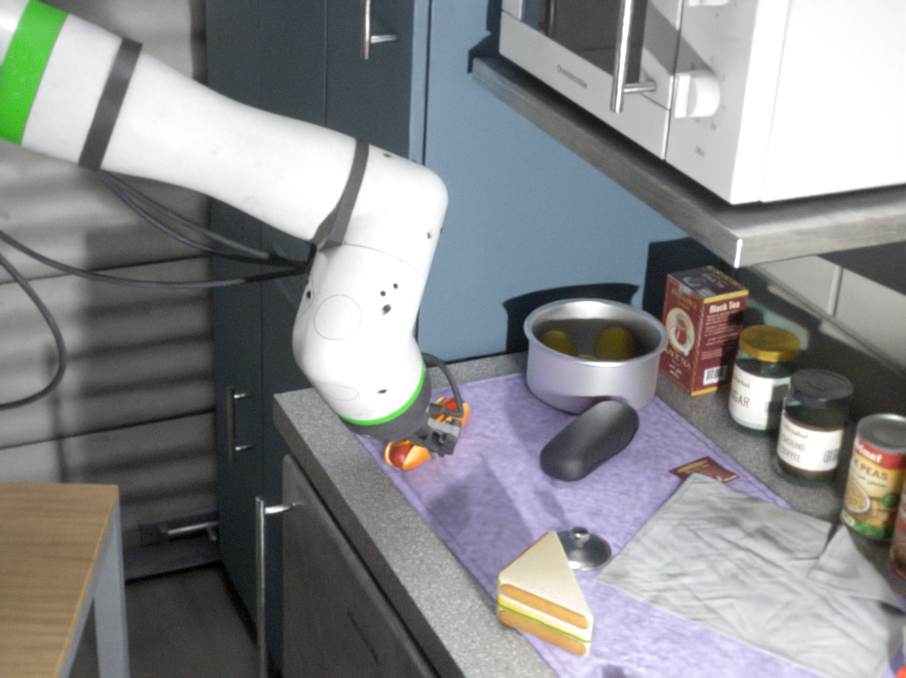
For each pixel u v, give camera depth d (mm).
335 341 1335
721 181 1322
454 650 1398
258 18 2206
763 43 1253
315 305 1357
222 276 2602
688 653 1404
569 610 1379
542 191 1853
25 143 1335
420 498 1612
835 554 1549
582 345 1909
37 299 1222
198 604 2913
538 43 1593
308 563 1772
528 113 1606
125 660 1876
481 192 1818
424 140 1762
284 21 2098
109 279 1433
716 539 1568
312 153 1367
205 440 2914
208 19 2445
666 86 1379
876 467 1556
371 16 1708
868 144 1346
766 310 1964
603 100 1487
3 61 1286
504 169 1817
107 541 1737
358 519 1581
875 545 1582
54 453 2800
